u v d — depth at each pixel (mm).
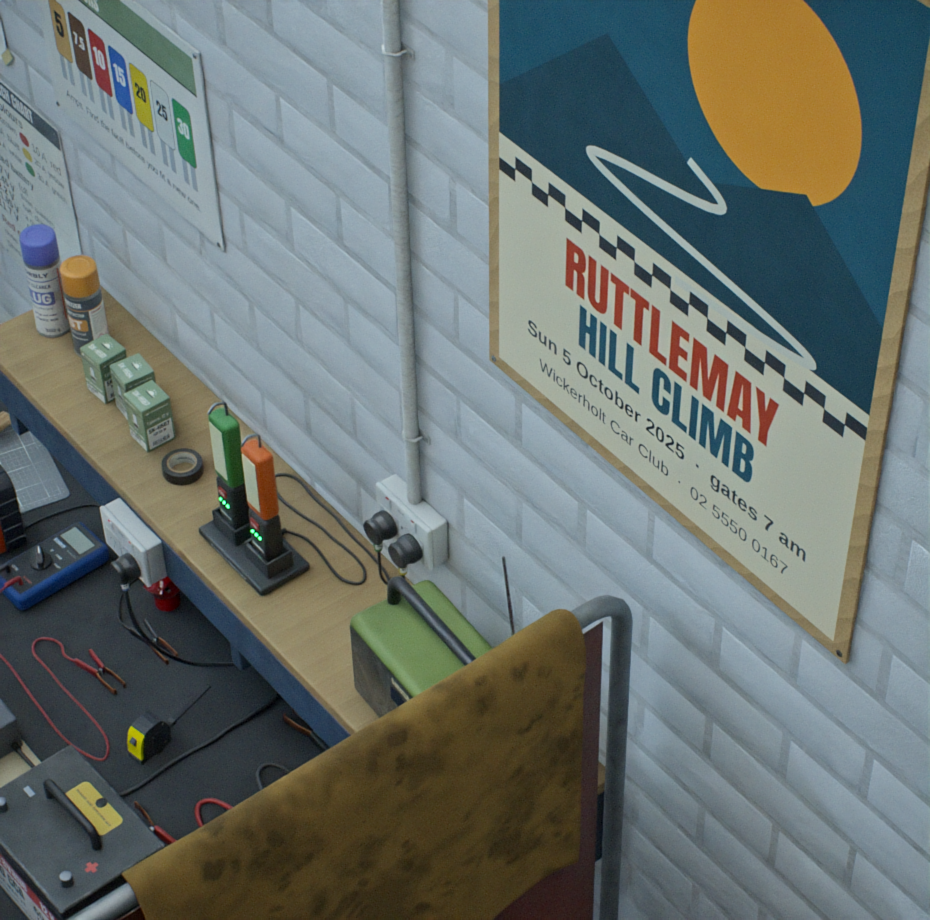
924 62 1895
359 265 2931
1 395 3657
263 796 2423
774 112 2086
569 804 2800
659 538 2633
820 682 2494
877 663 2386
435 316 2826
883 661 2377
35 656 3760
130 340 3618
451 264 2730
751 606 2537
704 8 2098
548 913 2985
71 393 3533
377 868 2596
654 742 2881
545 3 2302
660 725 2846
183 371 3567
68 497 4019
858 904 2655
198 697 3664
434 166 2655
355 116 2754
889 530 2259
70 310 3525
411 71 2596
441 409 2930
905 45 1904
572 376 2604
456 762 2567
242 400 3458
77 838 3295
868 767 2498
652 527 2636
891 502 2234
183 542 3311
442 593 3046
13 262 4016
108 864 3263
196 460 3402
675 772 2873
